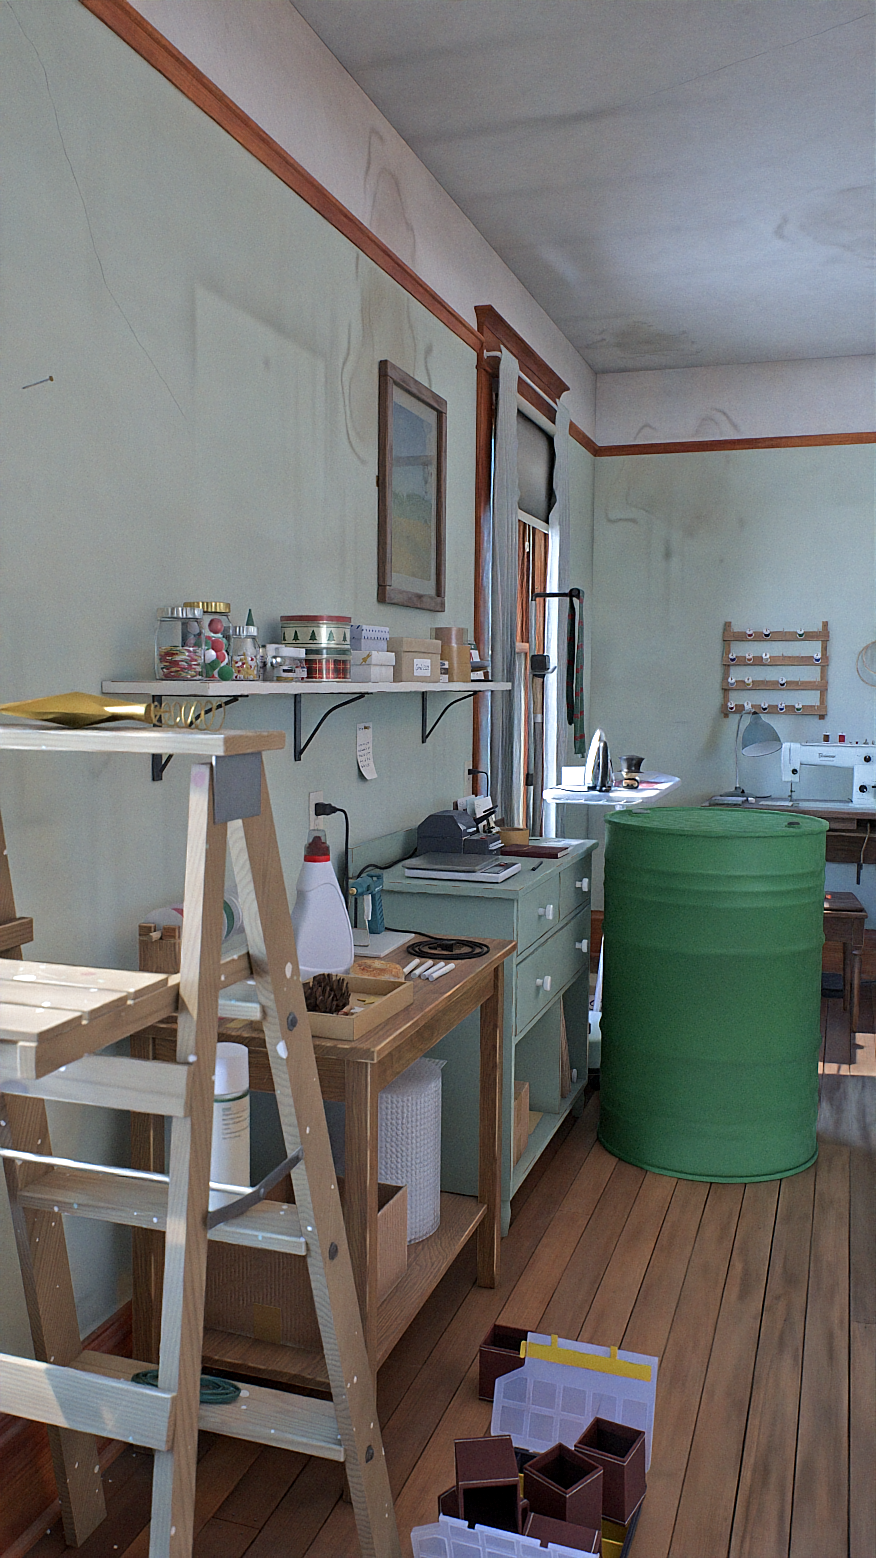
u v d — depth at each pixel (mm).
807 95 2853
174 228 2091
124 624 1986
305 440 2613
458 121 3003
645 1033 3148
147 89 1999
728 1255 2694
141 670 2038
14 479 1715
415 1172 2503
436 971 2246
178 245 2105
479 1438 1708
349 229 2770
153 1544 1119
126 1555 1757
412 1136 2332
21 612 1739
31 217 1732
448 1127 2786
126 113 1945
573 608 3735
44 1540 1786
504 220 3646
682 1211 2915
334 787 2820
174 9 2069
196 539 2194
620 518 5464
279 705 2534
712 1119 3079
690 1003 3075
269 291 2433
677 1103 3102
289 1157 1357
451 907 2750
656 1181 3089
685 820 3332
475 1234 2784
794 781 4996
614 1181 3086
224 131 2243
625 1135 3217
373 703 3034
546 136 3081
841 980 4965
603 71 2750
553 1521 1636
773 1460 1985
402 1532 1810
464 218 3598
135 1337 1978
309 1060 1422
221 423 2267
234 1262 2011
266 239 2413
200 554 2209
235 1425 1576
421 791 3397
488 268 3844
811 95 2853
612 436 5452
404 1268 2221
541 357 4516
